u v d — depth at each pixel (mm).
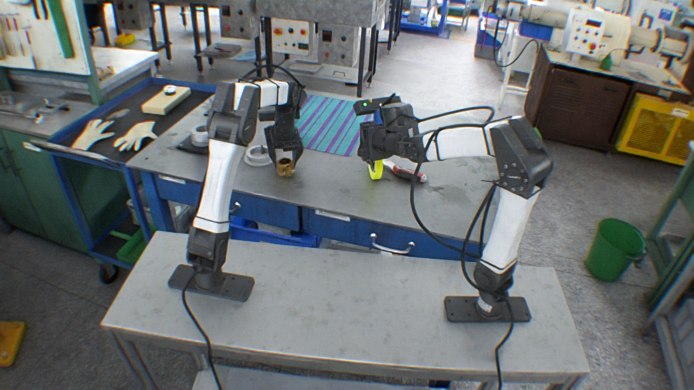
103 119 1672
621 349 1753
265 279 987
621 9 3876
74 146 1460
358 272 1023
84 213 1796
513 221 772
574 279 2116
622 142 2997
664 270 1923
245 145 911
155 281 954
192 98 1863
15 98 1806
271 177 1250
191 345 851
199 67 4019
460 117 1657
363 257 1066
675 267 1776
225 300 927
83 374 1515
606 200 2725
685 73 2812
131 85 3851
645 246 2146
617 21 2841
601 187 2854
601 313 1930
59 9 1473
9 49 1696
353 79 3706
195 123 1500
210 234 891
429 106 3750
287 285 976
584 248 2319
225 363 1640
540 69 3205
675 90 2731
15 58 1718
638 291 2050
